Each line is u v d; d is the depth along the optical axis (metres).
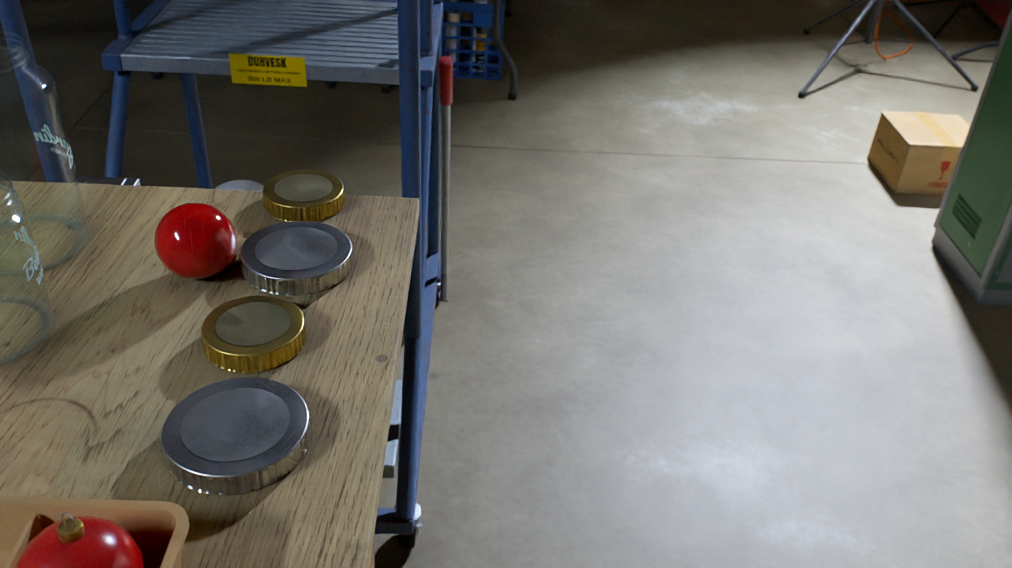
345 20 1.631
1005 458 1.819
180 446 0.535
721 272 2.326
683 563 1.555
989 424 1.903
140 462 0.544
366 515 0.521
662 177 2.750
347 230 0.776
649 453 1.767
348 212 0.801
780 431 1.844
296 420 0.559
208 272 0.683
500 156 2.801
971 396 1.976
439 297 2.060
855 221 2.594
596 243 2.407
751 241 2.465
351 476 0.544
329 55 1.482
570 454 1.751
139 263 0.716
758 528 1.630
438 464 1.708
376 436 0.573
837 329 2.151
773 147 2.975
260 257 0.705
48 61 3.199
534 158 2.805
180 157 2.661
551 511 1.631
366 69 1.456
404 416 1.438
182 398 0.592
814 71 3.587
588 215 2.529
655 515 1.639
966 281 2.335
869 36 3.519
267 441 0.542
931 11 4.382
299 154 2.725
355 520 0.517
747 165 2.853
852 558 1.587
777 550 1.592
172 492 0.526
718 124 3.104
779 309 2.204
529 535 1.583
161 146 2.711
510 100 3.169
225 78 3.165
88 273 0.701
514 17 3.917
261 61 1.444
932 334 2.158
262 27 1.573
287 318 0.643
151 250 0.732
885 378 2.009
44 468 0.535
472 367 1.948
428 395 1.866
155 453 0.551
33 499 0.465
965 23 4.260
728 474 1.735
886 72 3.628
